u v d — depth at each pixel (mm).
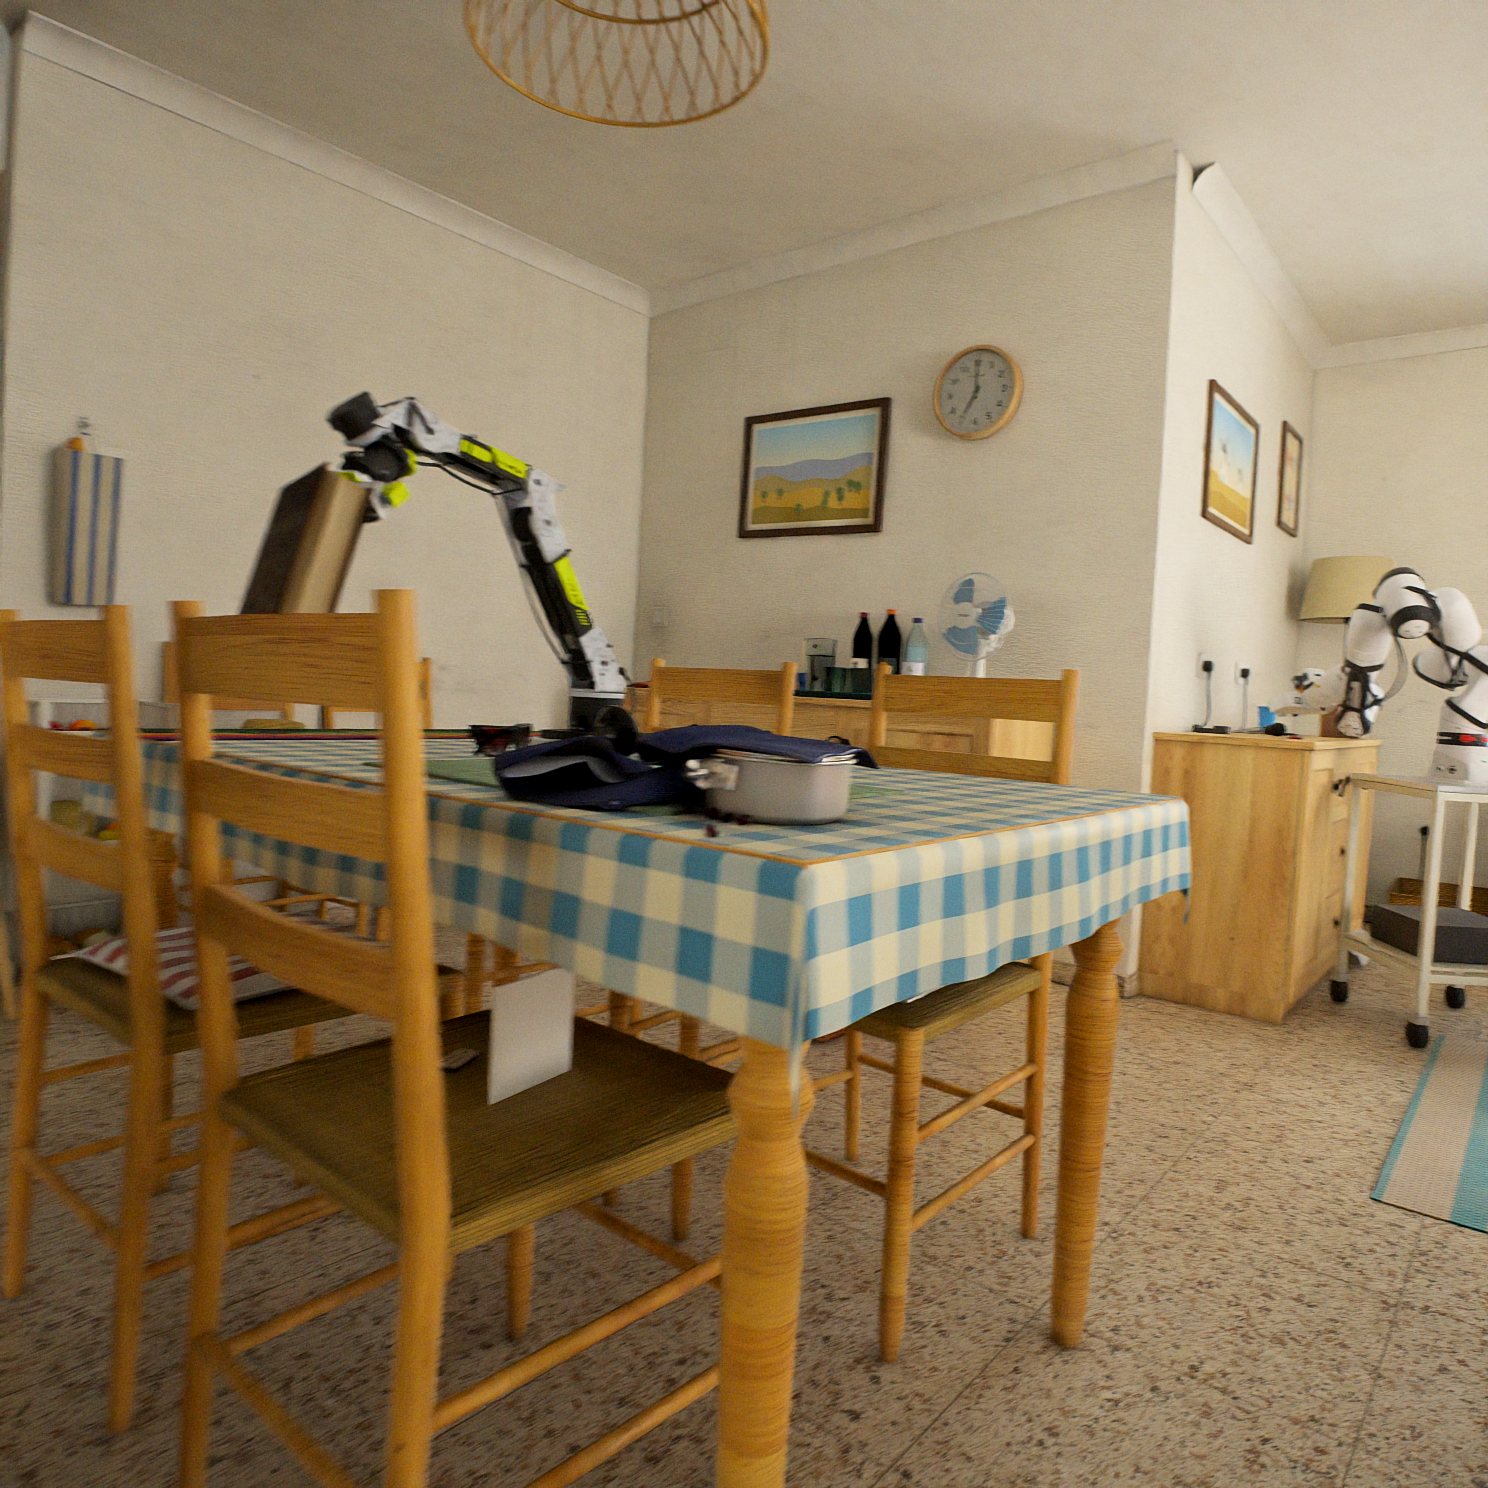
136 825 1064
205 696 931
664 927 747
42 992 1313
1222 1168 1886
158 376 2816
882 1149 1910
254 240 2990
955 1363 1292
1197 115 2693
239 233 2955
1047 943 970
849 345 3609
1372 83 2494
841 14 2371
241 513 3024
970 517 3307
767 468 3842
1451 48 2333
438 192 3367
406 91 2774
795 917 672
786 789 837
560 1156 872
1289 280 3687
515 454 3782
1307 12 2253
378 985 742
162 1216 1533
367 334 3293
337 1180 816
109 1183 1620
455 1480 1055
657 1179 1750
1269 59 2432
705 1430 1151
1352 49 2369
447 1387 1198
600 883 791
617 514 4198
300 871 1092
